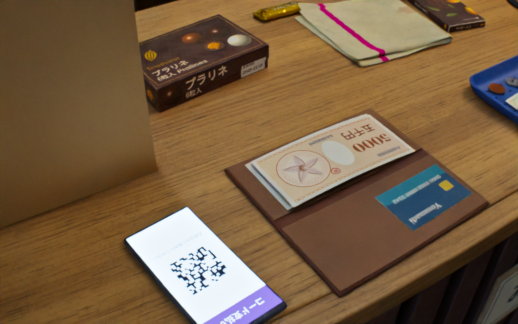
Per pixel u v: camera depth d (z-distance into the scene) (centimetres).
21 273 50.2
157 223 54.2
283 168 59.1
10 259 51.4
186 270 49.9
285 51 79.0
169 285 48.7
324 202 56.7
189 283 48.8
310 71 75.2
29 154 51.8
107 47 50.0
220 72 71.1
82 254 52.2
